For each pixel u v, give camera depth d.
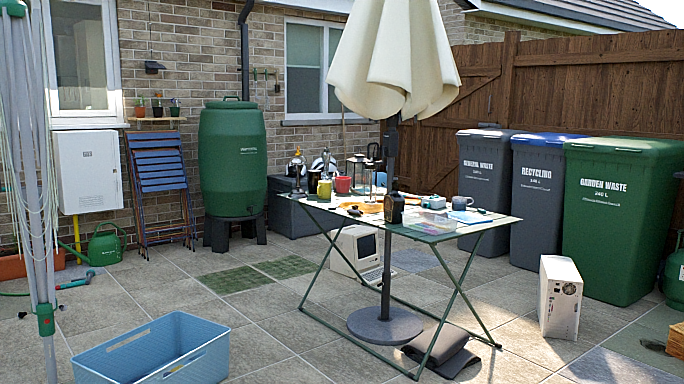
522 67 4.524
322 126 5.414
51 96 3.789
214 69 4.533
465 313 3.169
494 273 3.896
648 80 3.739
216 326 2.426
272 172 5.106
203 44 4.431
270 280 3.672
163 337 2.504
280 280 3.675
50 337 2.224
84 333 2.825
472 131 4.212
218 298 3.336
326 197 2.954
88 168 3.792
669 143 3.215
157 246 4.430
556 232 3.747
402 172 5.860
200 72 4.456
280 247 4.463
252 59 4.755
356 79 2.499
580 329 2.979
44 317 2.185
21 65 1.990
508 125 4.638
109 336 2.795
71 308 3.144
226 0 4.497
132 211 4.276
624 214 3.179
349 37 2.506
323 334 2.861
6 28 1.914
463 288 3.582
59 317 3.017
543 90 4.395
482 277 3.806
